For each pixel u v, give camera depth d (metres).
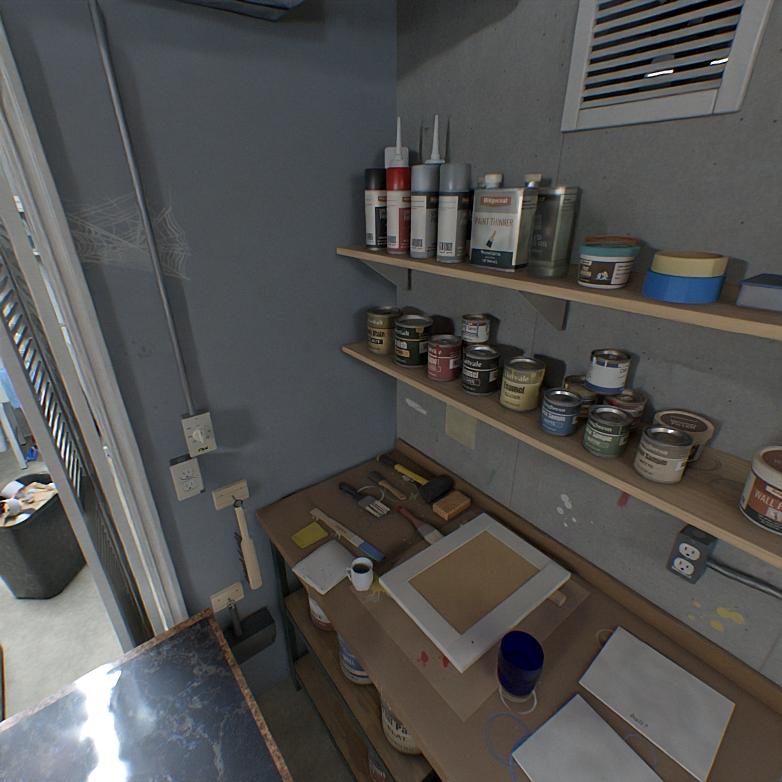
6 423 3.028
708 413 0.828
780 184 0.670
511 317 1.126
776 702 0.861
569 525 1.161
